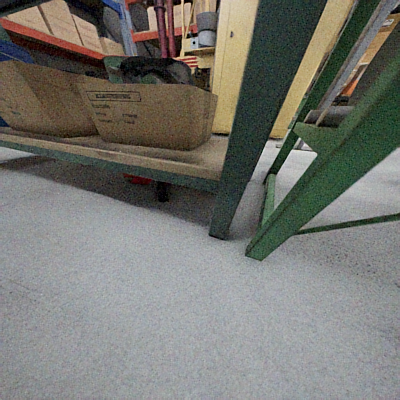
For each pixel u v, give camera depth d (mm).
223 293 230
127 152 267
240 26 1175
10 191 480
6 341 174
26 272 248
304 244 326
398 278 263
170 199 473
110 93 251
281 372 161
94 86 251
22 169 650
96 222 364
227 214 252
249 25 1154
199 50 1397
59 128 353
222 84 1487
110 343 176
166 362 165
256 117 134
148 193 502
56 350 170
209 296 226
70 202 437
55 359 163
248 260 284
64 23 2012
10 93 326
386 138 96
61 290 225
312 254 303
